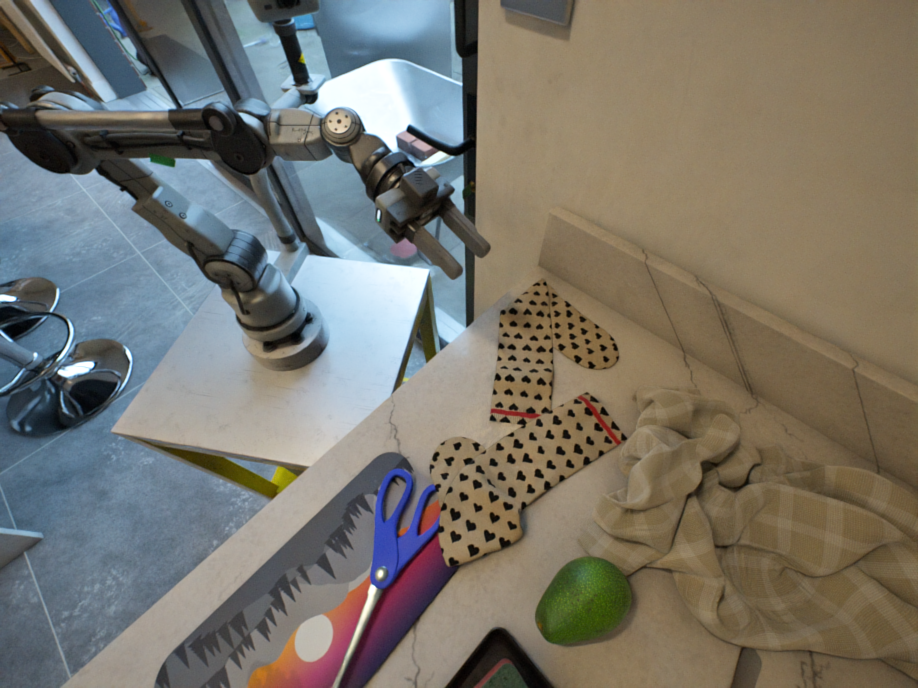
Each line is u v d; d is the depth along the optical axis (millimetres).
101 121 334
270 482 1043
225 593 359
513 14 409
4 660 1058
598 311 539
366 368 683
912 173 284
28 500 1289
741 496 356
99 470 1340
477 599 353
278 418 632
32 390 1462
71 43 2599
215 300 778
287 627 341
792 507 355
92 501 1283
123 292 1803
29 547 1207
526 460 420
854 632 306
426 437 440
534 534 383
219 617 346
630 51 356
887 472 412
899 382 361
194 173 2338
